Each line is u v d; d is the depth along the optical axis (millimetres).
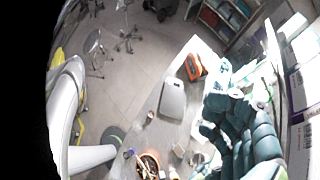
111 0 1260
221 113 91
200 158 489
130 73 1220
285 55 255
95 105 851
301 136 110
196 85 626
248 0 1502
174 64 601
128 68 1220
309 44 136
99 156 420
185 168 466
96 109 849
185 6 2122
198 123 562
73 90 58
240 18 1771
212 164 199
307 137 93
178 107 525
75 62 79
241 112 61
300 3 908
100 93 929
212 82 628
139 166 309
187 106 566
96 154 386
